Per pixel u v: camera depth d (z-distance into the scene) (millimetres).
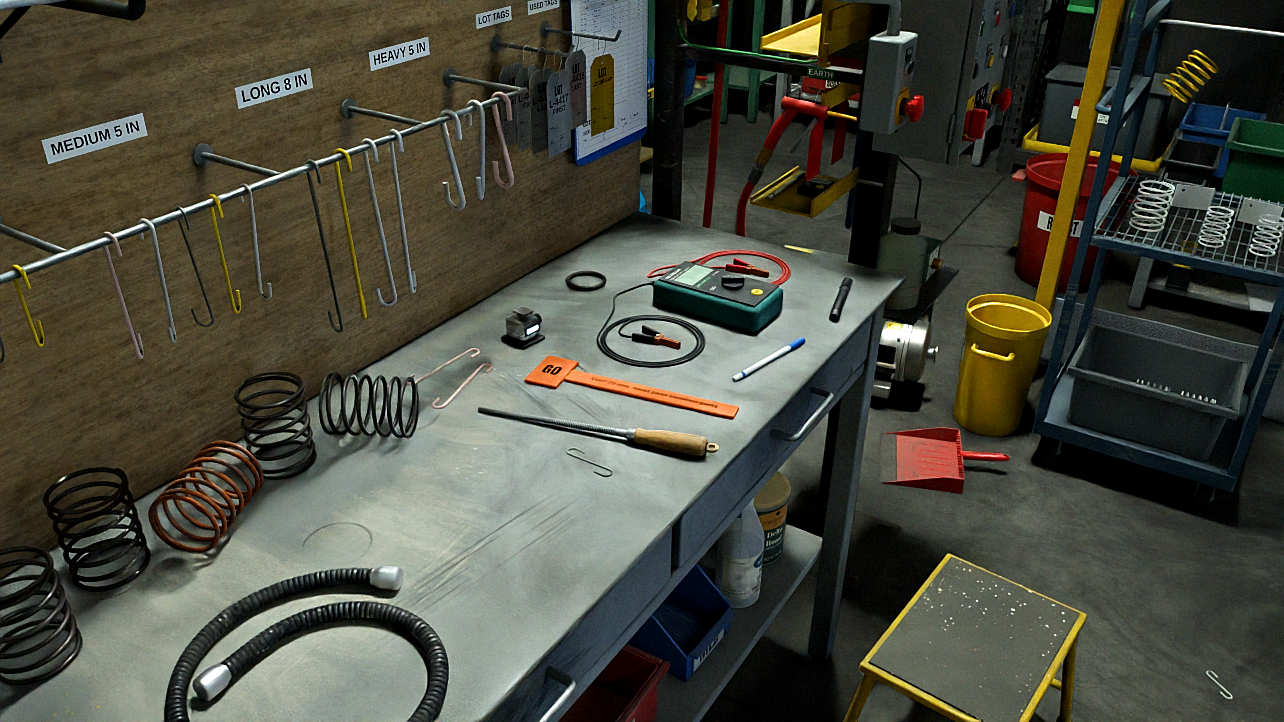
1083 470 2757
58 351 1031
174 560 1077
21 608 967
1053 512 2596
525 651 971
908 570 2400
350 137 1288
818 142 1862
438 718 900
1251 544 2489
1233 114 4602
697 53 1775
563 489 1194
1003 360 2709
